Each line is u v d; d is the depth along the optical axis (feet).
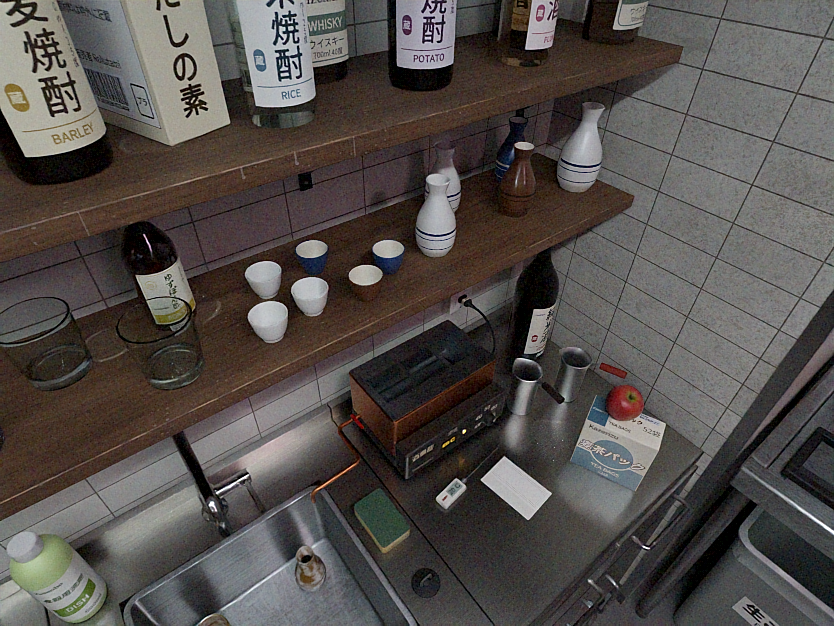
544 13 2.188
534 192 2.961
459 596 2.939
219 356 2.157
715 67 2.723
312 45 1.985
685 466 3.603
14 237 1.274
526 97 2.156
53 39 1.275
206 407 1.977
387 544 3.057
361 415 3.659
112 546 3.134
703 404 3.630
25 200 1.370
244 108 1.917
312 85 1.736
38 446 1.812
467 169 3.446
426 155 3.148
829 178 2.515
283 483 3.470
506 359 4.380
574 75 2.280
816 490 3.471
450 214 2.589
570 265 4.121
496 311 4.658
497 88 2.127
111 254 2.293
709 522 4.112
